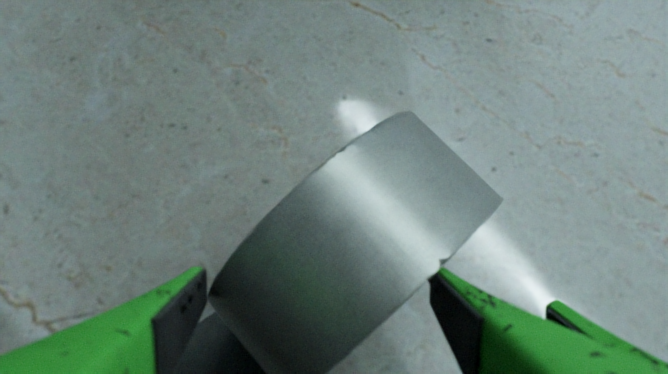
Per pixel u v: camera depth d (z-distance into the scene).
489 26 0.256
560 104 0.243
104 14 0.251
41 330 0.202
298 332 0.125
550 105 0.243
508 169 0.231
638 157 0.235
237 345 0.202
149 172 0.225
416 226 0.123
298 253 0.123
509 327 0.094
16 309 0.204
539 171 0.231
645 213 0.227
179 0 0.255
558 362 0.077
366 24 0.254
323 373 0.124
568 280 0.215
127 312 0.101
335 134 0.234
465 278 0.214
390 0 0.259
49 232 0.215
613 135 0.239
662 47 0.256
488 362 0.098
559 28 0.257
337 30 0.252
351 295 0.119
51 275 0.209
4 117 0.231
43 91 0.236
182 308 0.118
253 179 0.225
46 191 0.220
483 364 0.101
